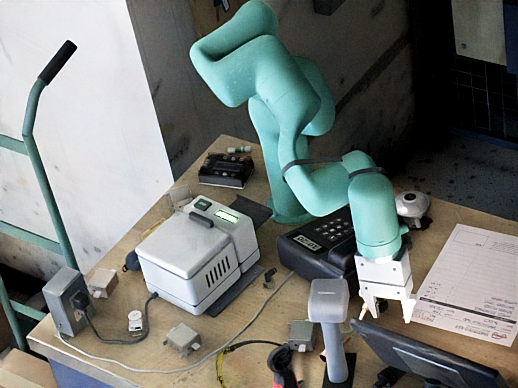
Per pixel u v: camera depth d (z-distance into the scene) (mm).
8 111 3701
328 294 2448
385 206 2241
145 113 3319
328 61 3887
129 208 3636
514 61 3900
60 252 3373
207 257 2690
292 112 2331
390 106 4262
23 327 3814
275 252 2839
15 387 3703
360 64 4040
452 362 2163
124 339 2733
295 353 2615
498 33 3973
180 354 2650
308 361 2593
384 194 2231
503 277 2658
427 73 4263
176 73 3320
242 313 2724
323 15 3800
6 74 3590
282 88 2344
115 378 2668
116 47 3222
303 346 2602
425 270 2715
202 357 2654
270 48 2368
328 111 2702
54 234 3975
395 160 4386
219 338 2684
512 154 4370
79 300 2710
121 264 2904
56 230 3280
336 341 2480
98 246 3863
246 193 3001
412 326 2609
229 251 2738
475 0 3948
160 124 3321
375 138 4237
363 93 4101
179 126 3386
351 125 4092
